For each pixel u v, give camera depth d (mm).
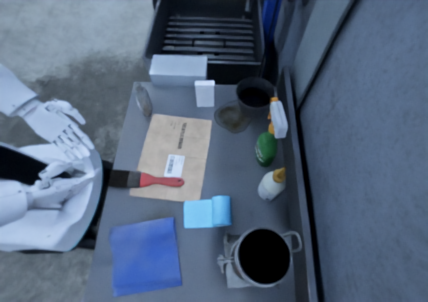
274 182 594
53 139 601
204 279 605
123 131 795
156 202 691
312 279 519
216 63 915
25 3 2272
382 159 382
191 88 881
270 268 579
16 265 1319
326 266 562
